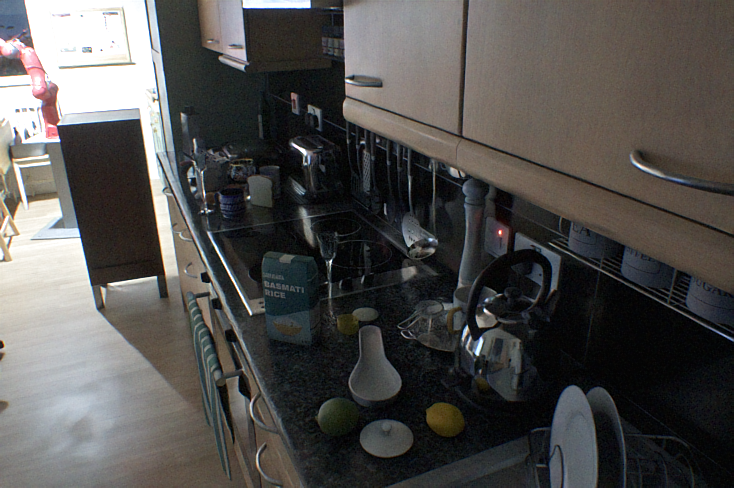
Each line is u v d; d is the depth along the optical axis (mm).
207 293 1836
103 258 3151
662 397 971
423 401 1051
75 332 2998
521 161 728
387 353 1196
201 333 1599
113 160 2986
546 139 674
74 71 5025
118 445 2221
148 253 3232
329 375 1127
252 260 1624
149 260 3248
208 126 2946
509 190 754
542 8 642
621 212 585
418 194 1660
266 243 1738
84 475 2074
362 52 1100
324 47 2001
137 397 2497
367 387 1081
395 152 1749
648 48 525
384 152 1820
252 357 1187
